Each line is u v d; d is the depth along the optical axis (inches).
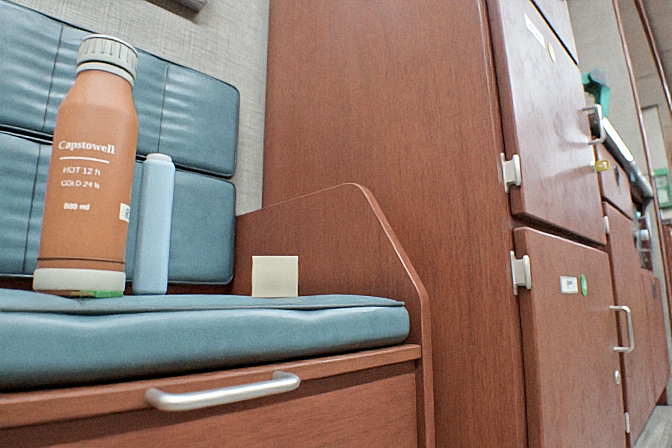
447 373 20.88
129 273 25.17
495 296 19.61
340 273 22.77
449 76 23.21
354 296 16.77
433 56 24.22
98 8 27.84
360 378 15.80
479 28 22.13
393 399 17.03
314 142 31.49
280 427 12.86
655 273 62.70
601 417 25.84
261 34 38.71
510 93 21.54
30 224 21.81
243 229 30.95
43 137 23.24
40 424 8.39
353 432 15.10
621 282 36.58
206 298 11.96
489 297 19.82
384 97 26.73
